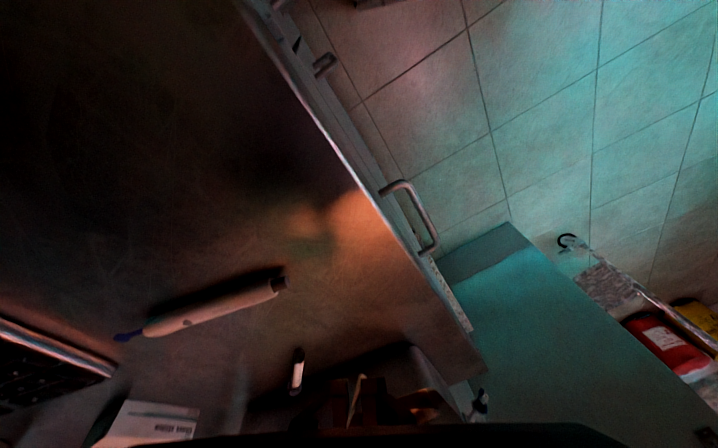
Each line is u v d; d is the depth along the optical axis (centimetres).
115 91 11.9
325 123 14.9
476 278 131.8
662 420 77.6
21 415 26.7
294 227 18.0
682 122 120.8
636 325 231.4
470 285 131.4
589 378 89.6
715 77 110.1
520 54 93.1
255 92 12.7
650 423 78.4
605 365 89.5
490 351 109.3
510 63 94.3
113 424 26.5
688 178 142.6
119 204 15.1
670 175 139.8
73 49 11.0
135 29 10.8
